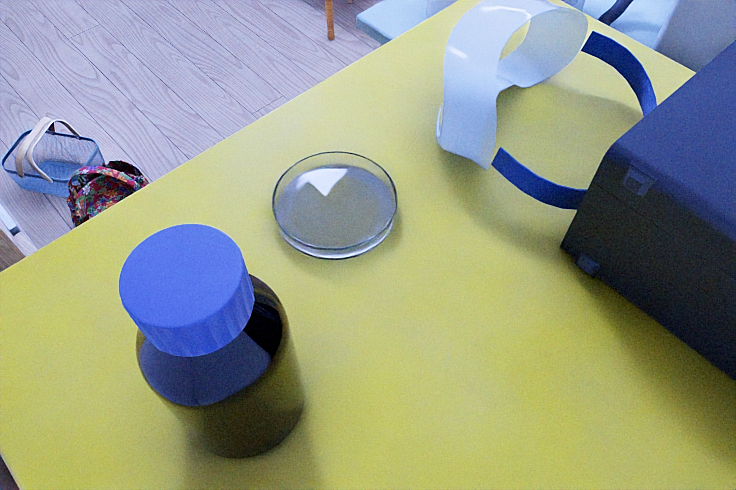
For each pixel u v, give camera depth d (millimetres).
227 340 232
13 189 1848
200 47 2247
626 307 373
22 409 336
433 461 320
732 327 320
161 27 2317
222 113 2043
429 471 317
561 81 495
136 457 321
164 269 223
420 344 359
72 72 2164
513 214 415
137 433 328
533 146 452
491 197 424
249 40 2271
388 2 895
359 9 2385
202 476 315
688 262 317
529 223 411
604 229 352
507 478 315
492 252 397
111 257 394
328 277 386
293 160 444
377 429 329
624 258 353
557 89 489
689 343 352
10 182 1864
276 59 2207
